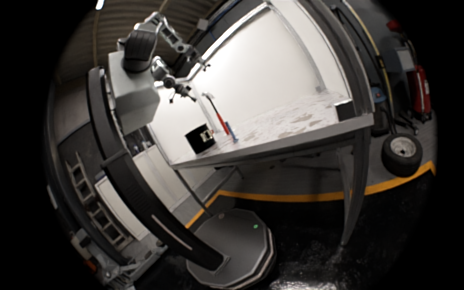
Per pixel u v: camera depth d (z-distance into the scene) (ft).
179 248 0.913
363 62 2.110
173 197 5.282
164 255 2.222
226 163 1.435
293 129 0.888
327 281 0.533
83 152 2.615
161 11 2.653
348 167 2.478
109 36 1.946
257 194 3.801
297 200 2.704
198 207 4.560
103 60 2.984
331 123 0.615
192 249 1.017
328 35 0.357
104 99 0.705
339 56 0.389
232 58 3.030
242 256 1.275
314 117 0.878
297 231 1.888
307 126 0.790
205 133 2.149
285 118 1.367
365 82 0.358
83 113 2.686
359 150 0.556
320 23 0.338
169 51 6.379
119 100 0.748
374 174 1.609
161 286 0.963
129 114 0.949
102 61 2.960
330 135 0.633
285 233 1.997
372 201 1.194
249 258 1.202
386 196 0.944
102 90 0.669
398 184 0.788
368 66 2.107
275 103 3.067
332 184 2.425
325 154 3.669
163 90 3.463
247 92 3.355
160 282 1.101
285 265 1.277
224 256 1.317
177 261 1.974
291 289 0.728
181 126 3.800
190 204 5.065
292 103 2.305
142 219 0.780
